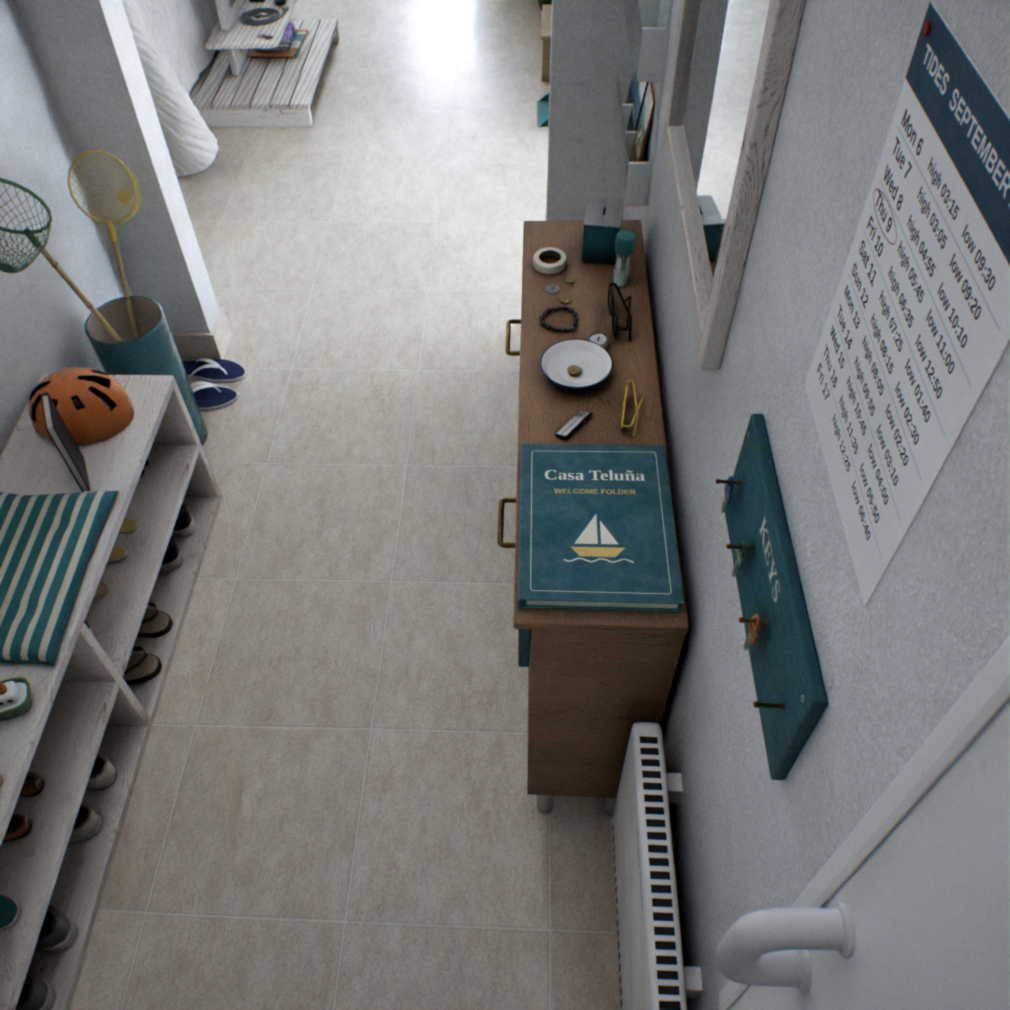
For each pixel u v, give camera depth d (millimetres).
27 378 2173
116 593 2059
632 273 1803
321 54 4077
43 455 2034
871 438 656
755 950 406
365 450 2642
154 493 2249
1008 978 266
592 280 1793
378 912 1823
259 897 1850
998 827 274
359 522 2468
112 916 1834
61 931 1727
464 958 1763
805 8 828
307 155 3713
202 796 1990
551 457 1460
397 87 4062
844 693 707
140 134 2333
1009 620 465
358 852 1900
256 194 3538
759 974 452
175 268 2655
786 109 891
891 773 613
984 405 495
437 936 1790
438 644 2211
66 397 1977
